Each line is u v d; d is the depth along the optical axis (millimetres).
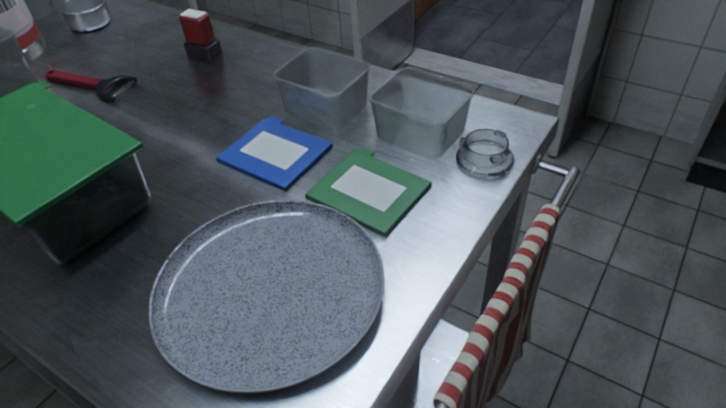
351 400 538
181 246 672
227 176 793
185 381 562
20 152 689
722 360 1500
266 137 840
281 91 949
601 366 1506
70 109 754
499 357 733
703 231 1835
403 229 698
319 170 791
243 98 940
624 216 1903
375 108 896
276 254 672
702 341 1544
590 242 1827
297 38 2980
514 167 773
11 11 1018
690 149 2139
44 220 665
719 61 1921
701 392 1439
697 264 1738
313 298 621
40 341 607
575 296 1676
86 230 693
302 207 717
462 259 658
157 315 608
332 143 835
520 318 682
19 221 601
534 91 2484
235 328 598
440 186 753
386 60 2573
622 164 2098
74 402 1265
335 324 594
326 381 554
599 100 2259
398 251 672
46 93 788
